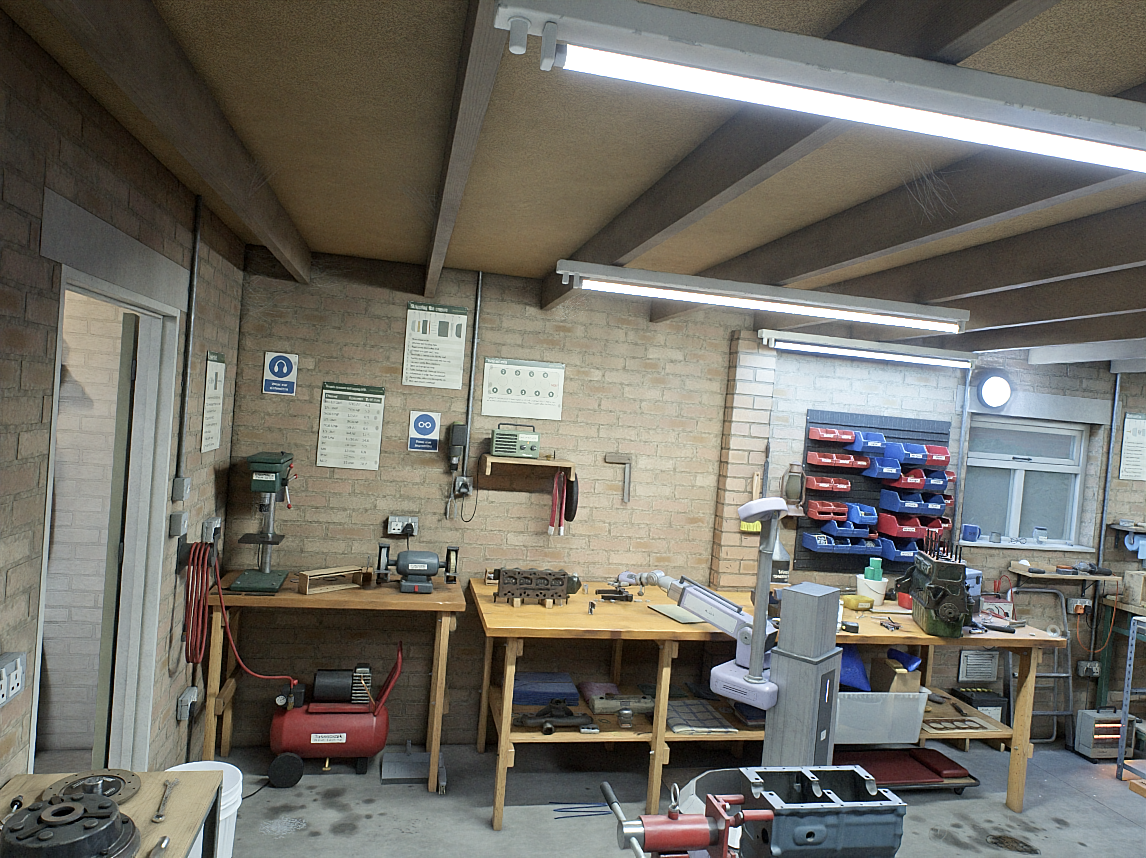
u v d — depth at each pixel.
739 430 4.163
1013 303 3.225
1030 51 1.314
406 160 2.198
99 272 2.014
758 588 3.001
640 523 4.184
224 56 1.602
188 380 2.838
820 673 2.947
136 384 2.690
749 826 1.801
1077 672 4.815
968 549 4.625
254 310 3.724
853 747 4.408
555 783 3.689
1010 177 1.685
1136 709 4.935
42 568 1.818
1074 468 4.877
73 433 3.581
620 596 3.759
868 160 1.893
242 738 3.794
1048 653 4.777
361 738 3.537
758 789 1.800
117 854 1.442
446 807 3.390
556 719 3.414
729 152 1.691
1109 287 2.788
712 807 1.764
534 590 3.520
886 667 3.690
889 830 1.754
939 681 4.621
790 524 4.371
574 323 4.060
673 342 4.179
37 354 1.715
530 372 4.013
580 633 3.221
